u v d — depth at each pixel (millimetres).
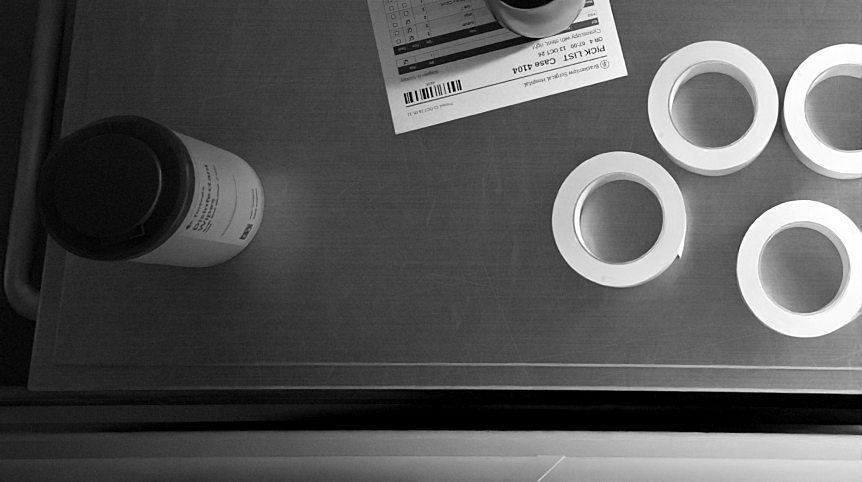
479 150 1258
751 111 1268
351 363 1219
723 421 1748
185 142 1094
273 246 1239
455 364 1220
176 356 1219
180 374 1220
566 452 1252
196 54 1275
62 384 1218
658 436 1259
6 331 2198
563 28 1241
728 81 1273
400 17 1283
